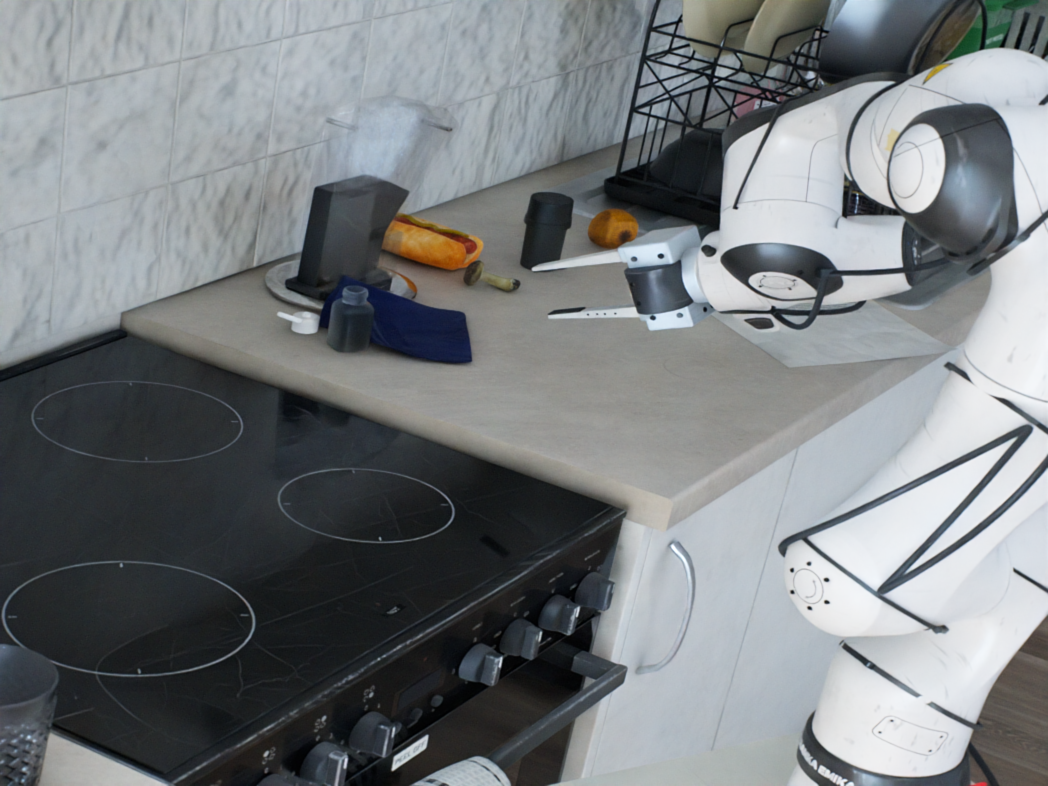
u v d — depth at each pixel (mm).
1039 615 1561
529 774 2021
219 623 1664
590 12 2702
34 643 1605
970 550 1464
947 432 1455
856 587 1462
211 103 2143
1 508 1792
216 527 1807
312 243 2228
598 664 1975
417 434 2049
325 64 2276
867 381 2252
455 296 2328
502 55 2569
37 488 1832
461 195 2636
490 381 2127
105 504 1820
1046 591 1546
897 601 1466
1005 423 1423
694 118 3089
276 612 1690
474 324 2260
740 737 2499
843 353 2311
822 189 1790
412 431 2050
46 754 1453
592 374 2175
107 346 2125
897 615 1474
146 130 2077
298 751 1604
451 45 2466
